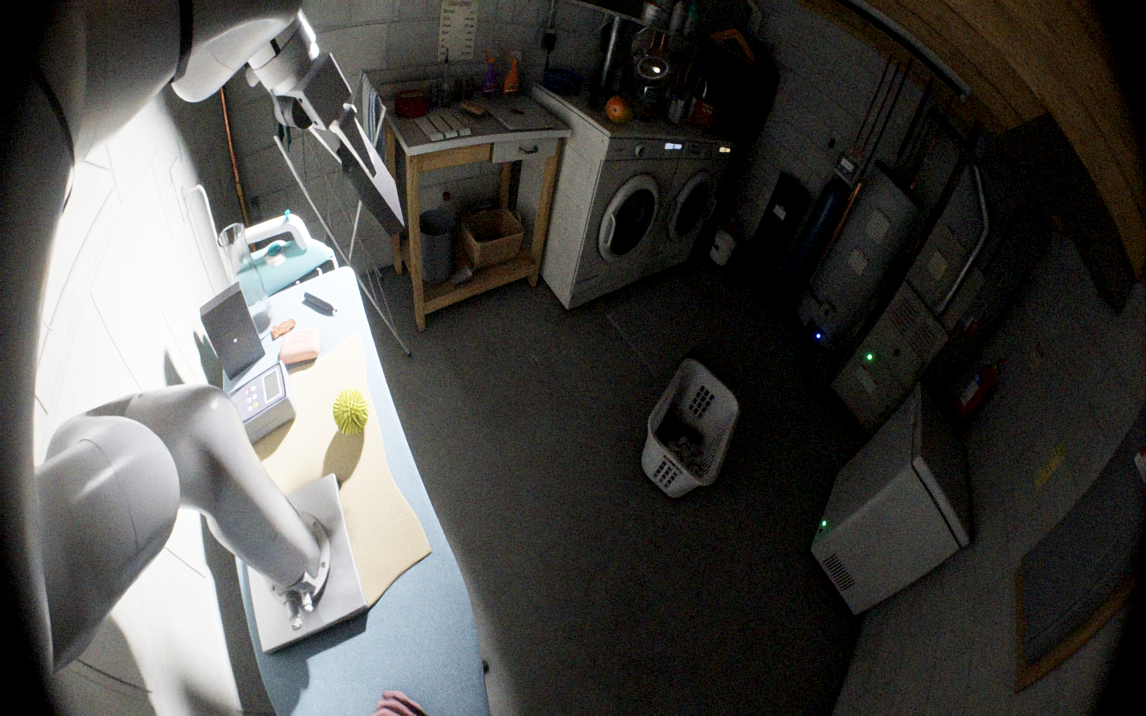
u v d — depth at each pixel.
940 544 0.949
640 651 1.211
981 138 1.122
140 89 0.062
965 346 1.628
